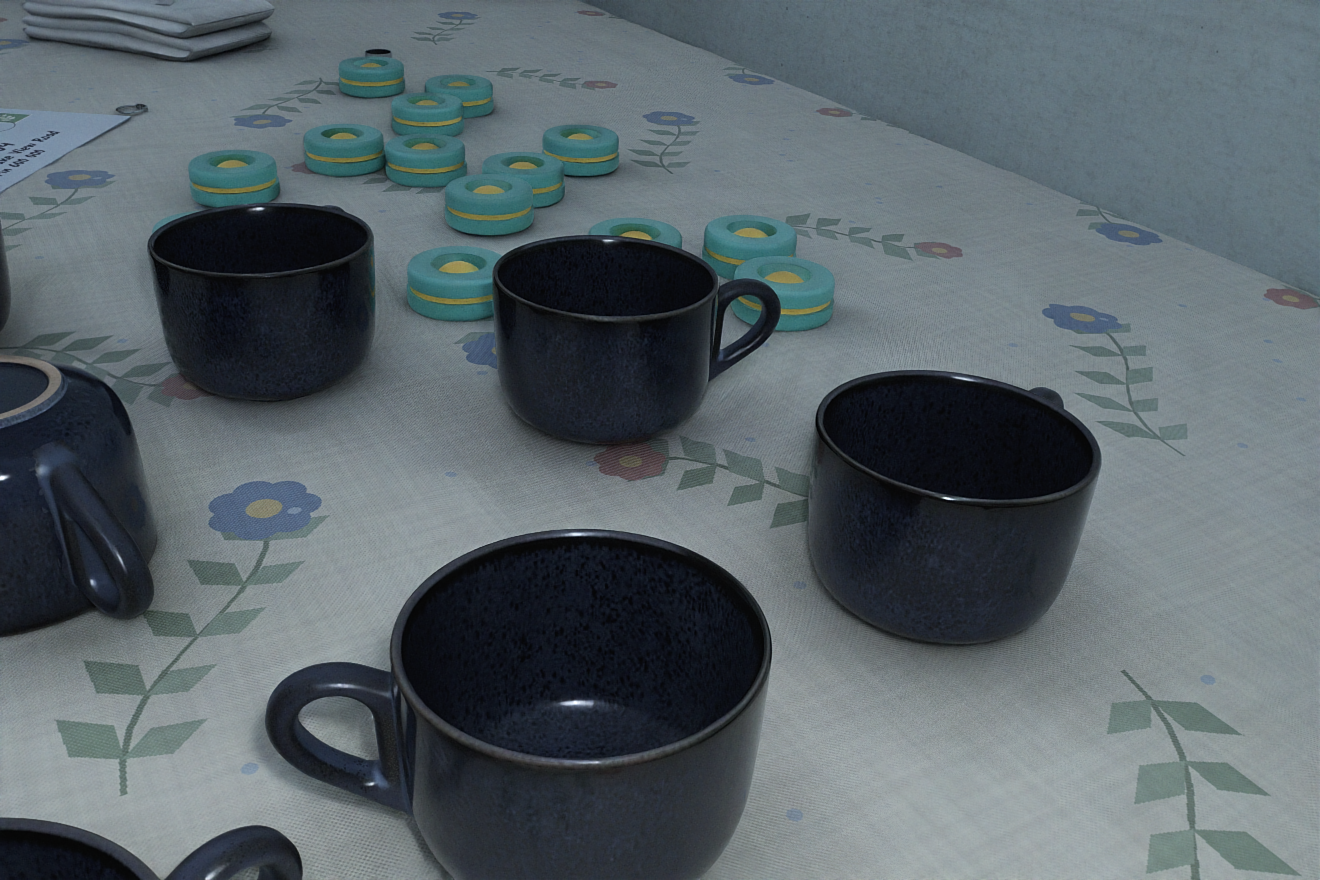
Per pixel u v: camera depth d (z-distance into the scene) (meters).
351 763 0.306
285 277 0.485
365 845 0.323
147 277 0.641
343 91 0.973
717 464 0.501
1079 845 0.335
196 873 0.241
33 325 0.585
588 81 1.055
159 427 0.506
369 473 0.483
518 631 0.343
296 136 0.873
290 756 0.296
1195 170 0.874
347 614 0.407
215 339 0.494
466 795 0.273
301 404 0.529
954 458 0.450
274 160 0.748
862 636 0.411
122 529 0.373
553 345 0.471
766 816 0.339
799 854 0.328
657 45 1.194
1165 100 0.883
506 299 0.478
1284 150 0.813
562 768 0.261
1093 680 0.397
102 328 0.586
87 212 0.719
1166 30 0.870
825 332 0.622
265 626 0.399
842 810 0.342
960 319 0.643
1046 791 0.352
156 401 0.526
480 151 0.861
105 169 0.789
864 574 0.389
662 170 0.845
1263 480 0.515
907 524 0.372
